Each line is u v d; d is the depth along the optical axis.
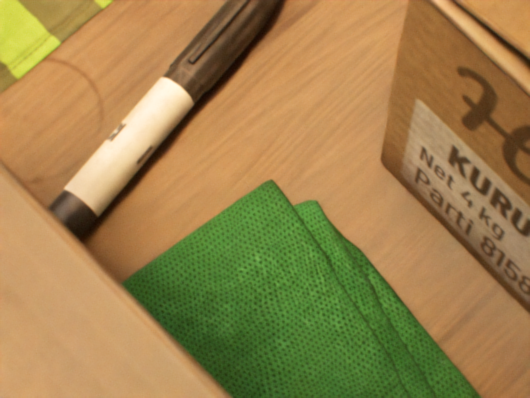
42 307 0.210
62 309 0.209
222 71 0.469
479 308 0.444
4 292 0.213
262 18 0.475
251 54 0.484
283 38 0.486
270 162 0.466
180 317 0.434
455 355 0.437
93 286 0.207
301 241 0.443
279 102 0.476
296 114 0.474
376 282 0.444
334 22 0.489
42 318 0.210
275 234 0.444
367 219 0.457
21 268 0.212
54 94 0.478
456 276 0.448
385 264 0.451
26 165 0.467
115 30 0.489
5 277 0.213
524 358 0.437
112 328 0.205
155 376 0.202
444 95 0.374
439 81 0.371
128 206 0.460
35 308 0.211
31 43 0.485
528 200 0.375
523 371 0.435
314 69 0.481
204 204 0.460
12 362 0.213
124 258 0.453
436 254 0.452
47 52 0.484
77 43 0.487
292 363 0.428
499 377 0.434
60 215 0.441
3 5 0.492
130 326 0.204
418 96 0.391
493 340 0.439
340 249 0.445
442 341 0.439
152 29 0.488
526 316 0.442
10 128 0.473
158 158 0.467
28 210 0.211
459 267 0.450
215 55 0.465
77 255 0.208
